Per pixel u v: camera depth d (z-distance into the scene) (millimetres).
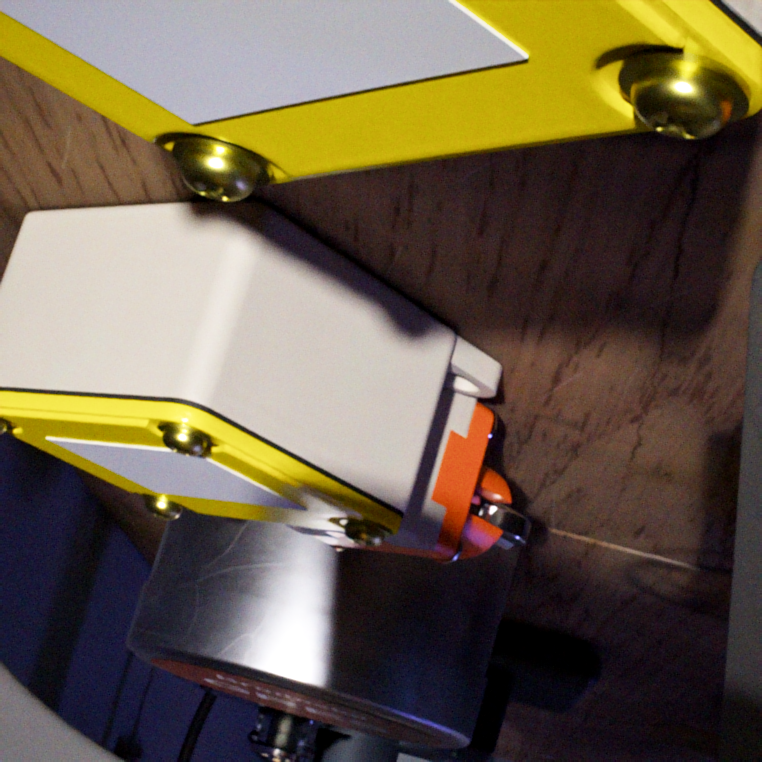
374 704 402
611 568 479
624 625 560
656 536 427
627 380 315
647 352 298
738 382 299
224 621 406
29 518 541
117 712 771
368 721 431
